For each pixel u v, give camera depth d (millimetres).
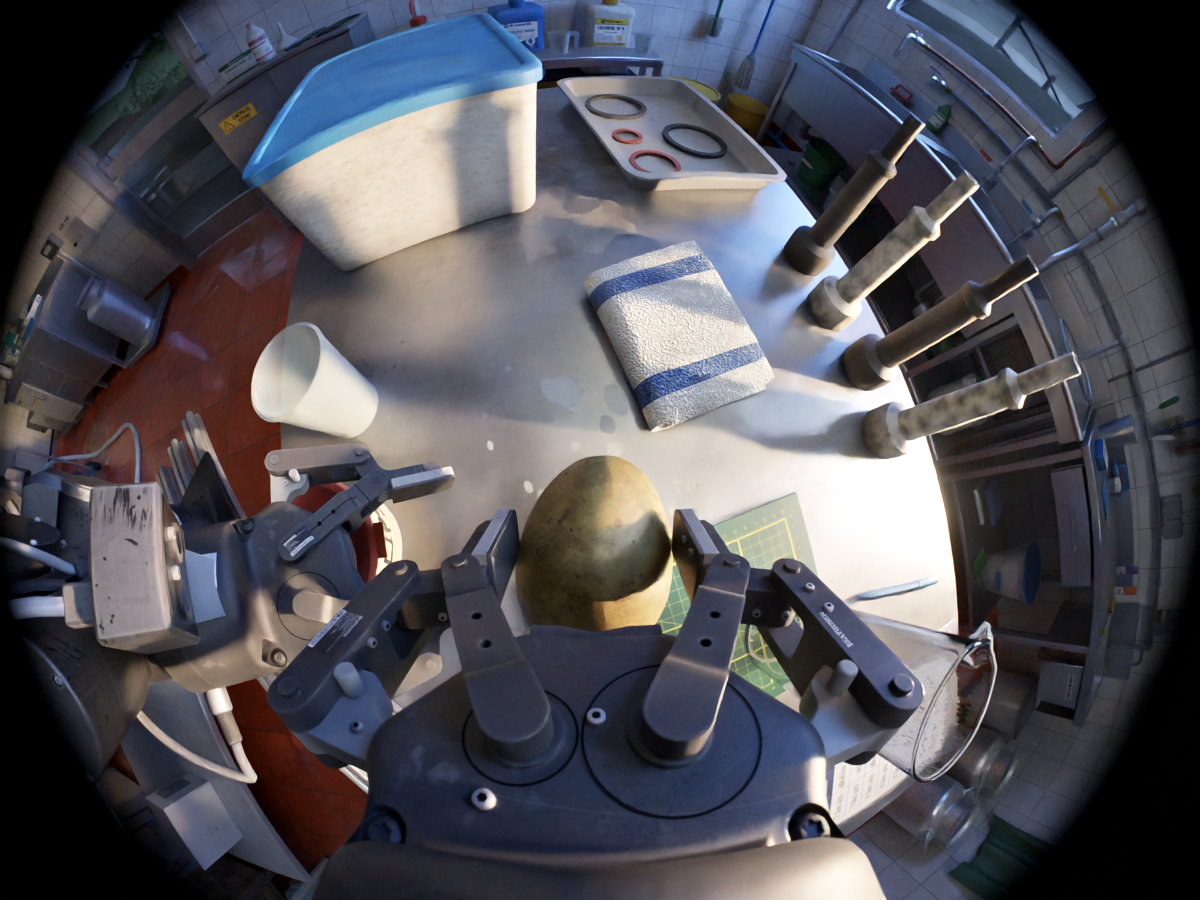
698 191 336
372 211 223
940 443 1102
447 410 258
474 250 293
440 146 193
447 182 232
